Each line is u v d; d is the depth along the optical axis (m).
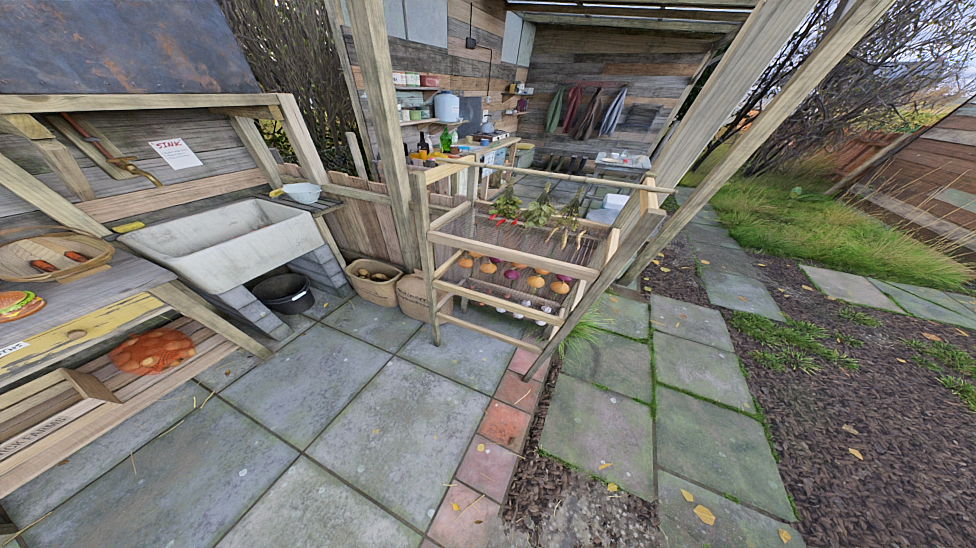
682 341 1.607
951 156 2.647
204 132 1.249
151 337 1.160
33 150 0.900
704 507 0.961
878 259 2.211
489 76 3.104
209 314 1.076
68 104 0.677
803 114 3.729
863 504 0.986
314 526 0.893
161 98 0.805
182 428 1.130
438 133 2.743
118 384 1.094
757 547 0.883
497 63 3.163
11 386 1.077
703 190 1.370
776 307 1.892
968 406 1.317
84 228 1.019
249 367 1.378
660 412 1.246
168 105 0.823
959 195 2.455
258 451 1.068
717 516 0.944
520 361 1.456
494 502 0.959
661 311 1.822
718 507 0.965
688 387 1.357
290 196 1.349
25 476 0.837
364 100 1.836
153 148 1.132
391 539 0.873
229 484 0.979
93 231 1.042
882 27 2.964
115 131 1.029
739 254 2.509
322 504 0.940
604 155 3.314
